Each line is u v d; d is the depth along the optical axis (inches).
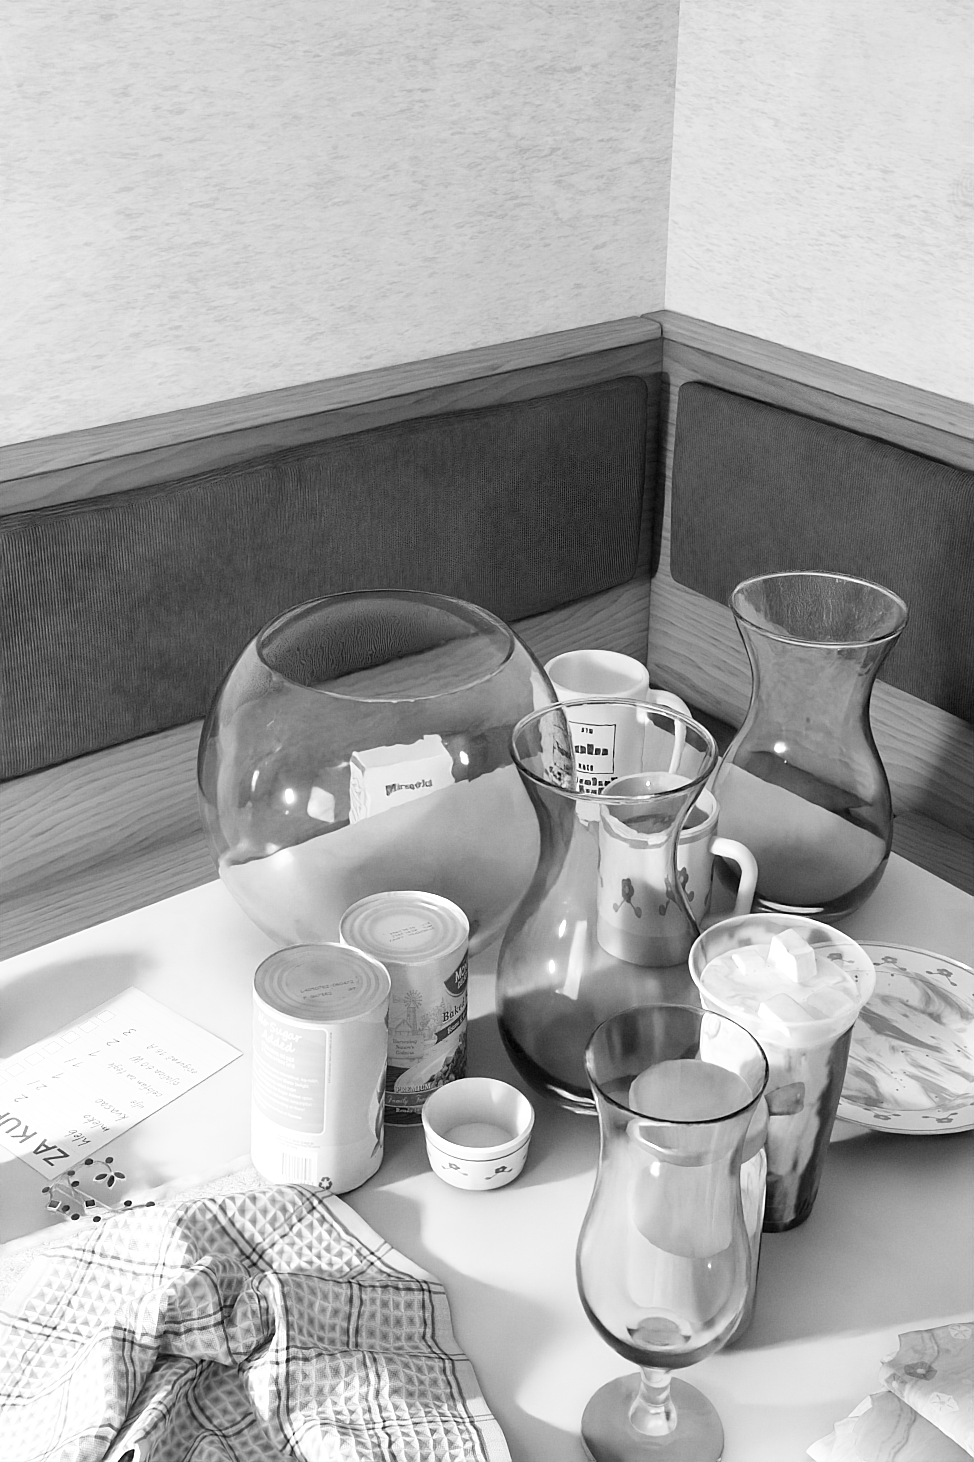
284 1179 39.27
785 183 78.94
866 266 76.42
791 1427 34.14
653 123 82.68
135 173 67.37
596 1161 40.68
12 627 67.30
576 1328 36.25
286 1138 38.88
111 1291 36.34
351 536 75.80
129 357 69.55
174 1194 39.26
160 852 75.79
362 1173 39.63
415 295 77.20
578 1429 34.02
